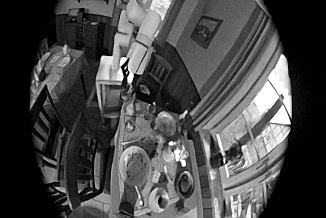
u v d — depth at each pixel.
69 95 0.864
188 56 1.293
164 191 0.406
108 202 0.573
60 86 0.361
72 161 0.177
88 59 1.492
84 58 0.686
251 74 0.346
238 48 0.453
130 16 0.239
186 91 1.185
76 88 1.013
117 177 0.347
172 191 0.439
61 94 0.392
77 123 0.249
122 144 0.463
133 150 0.471
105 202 0.552
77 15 0.670
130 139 0.512
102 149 0.581
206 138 0.756
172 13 1.333
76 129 0.240
